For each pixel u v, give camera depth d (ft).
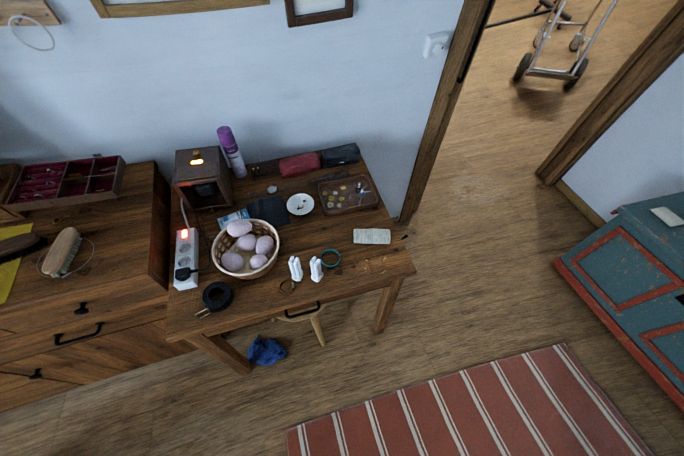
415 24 3.497
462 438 4.618
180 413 4.888
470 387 4.941
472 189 7.173
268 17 3.071
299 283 3.281
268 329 5.509
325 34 3.314
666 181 5.422
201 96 3.489
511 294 5.776
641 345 5.007
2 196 3.255
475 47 3.914
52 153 3.646
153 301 3.534
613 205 6.197
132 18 2.859
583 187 6.626
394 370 5.101
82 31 2.866
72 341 3.501
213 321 3.088
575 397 4.899
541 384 4.981
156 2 2.779
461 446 4.571
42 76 3.065
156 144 3.819
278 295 3.214
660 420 4.802
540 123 8.302
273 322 5.564
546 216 6.704
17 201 3.090
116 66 3.106
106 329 3.755
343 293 3.293
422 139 4.886
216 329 3.328
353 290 3.299
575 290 5.691
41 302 2.953
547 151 7.745
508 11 11.479
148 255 3.146
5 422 4.988
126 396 5.053
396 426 4.689
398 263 3.384
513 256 6.201
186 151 3.687
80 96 3.247
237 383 5.065
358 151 4.134
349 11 3.157
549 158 6.950
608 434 4.676
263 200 3.916
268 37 3.198
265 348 5.246
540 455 4.538
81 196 3.091
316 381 5.039
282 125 4.029
